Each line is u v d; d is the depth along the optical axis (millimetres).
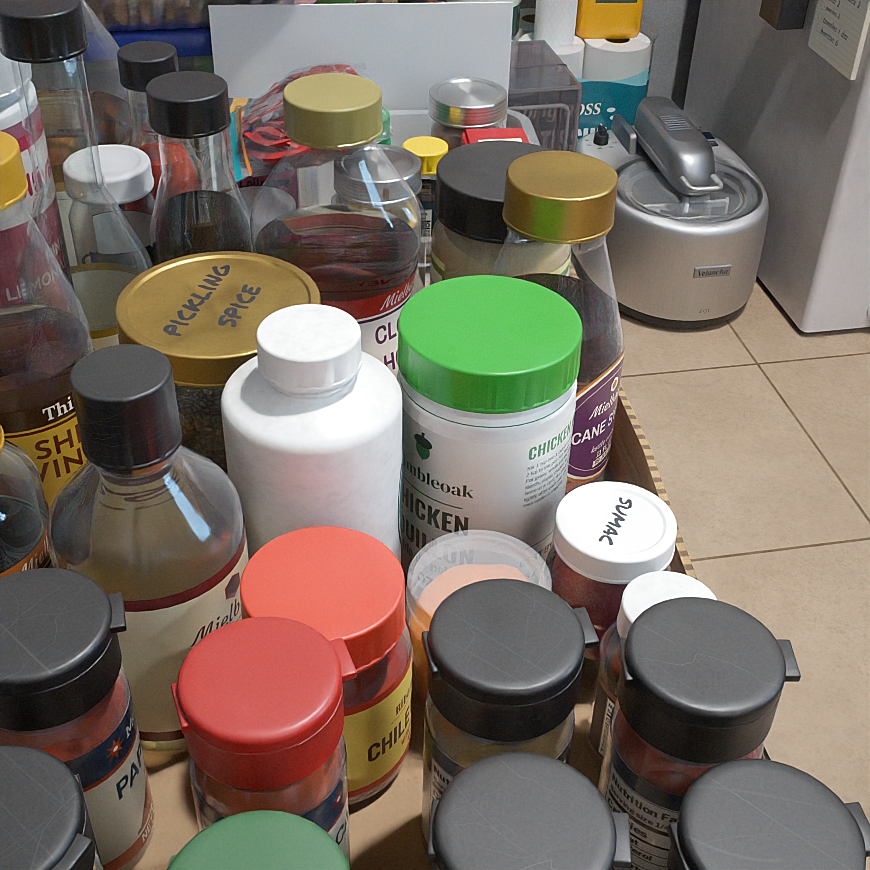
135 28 703
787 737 1208
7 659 327
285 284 493
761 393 1677
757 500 1496
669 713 323
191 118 512
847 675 1274
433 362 413
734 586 1376
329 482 404
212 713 314
